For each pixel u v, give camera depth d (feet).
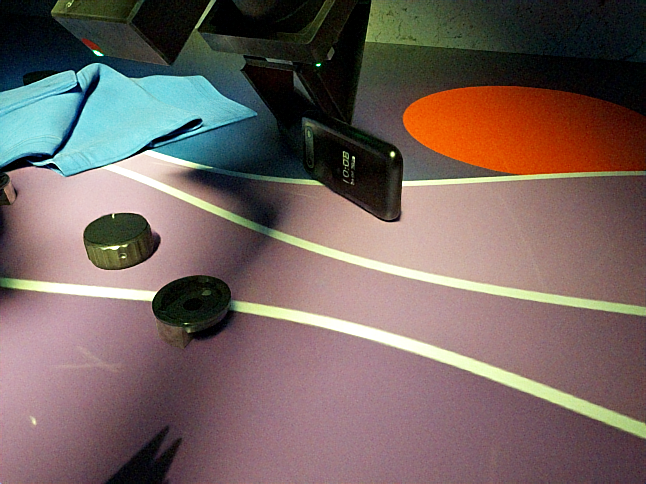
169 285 0.929
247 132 1.681
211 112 1.804
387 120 1.763
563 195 1.312
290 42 1.067
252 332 0.906
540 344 0.877
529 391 0.794
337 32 1.104
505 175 1.409
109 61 2.433
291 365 0.841
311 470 0.687
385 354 0.860
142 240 1.061
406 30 2.638
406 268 1.059
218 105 1.865
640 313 0.940
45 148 1.468
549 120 1.751
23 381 0.818
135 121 1.651
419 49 2.581
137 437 0.731
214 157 1.521
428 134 1.656
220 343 0.884
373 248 1.120
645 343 0.877
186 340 0.873
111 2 0.821
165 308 0.900
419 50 2.564
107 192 1.344
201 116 1.771
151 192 1.342
